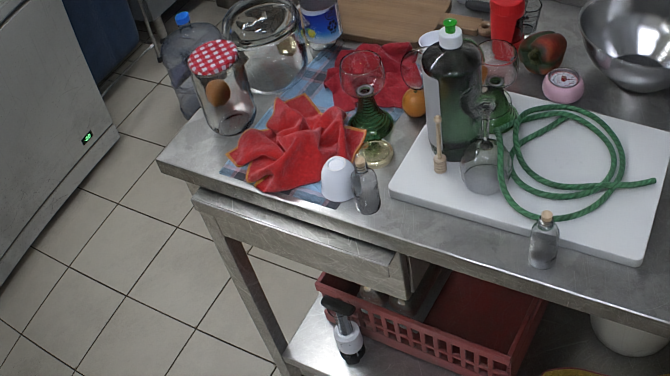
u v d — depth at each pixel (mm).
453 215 1042
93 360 1899
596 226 1000
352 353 1646
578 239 986
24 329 1963
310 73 1267
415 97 1143
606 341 1663
